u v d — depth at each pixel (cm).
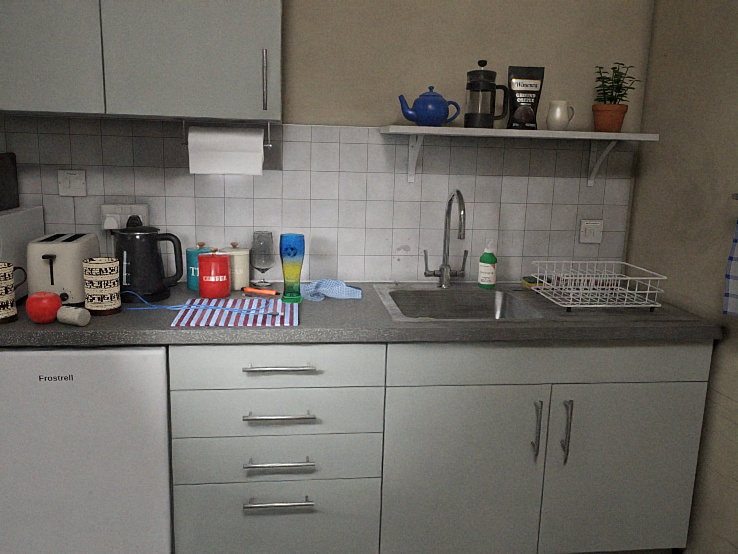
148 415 173.1
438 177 231.1
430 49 223.1
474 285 234.3
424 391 184.9
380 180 228.8
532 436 192.1
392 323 181.4
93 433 172.1
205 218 223.8
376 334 176.1
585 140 235.2
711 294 197.7
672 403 195.8
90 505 176.0
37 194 215.4
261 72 187.0
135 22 180.3
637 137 214.5
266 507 181.2
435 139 228.4
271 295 210.6
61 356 167.1
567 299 208.6
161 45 182.3
